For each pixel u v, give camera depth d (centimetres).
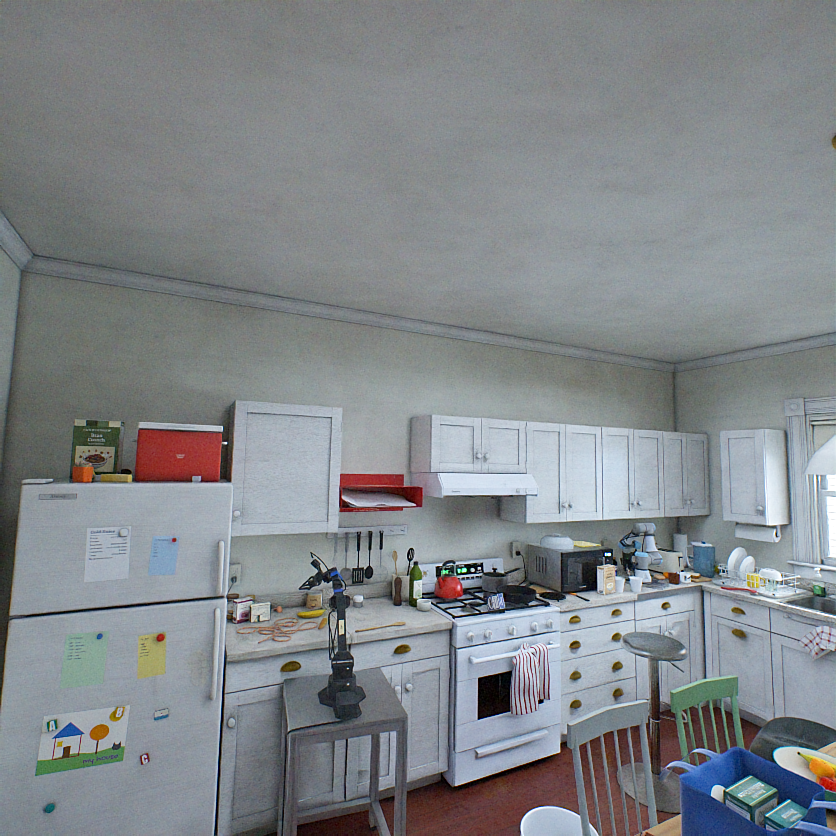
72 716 180.1
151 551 195.3
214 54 118.8
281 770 219.9
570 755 294.9
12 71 125.5
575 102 132.0
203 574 203.2
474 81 125.5
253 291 285.6
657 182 168.1
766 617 325.3
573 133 144.3
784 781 127.2
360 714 196.2
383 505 293.3
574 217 192.9
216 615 200.0
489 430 324.9
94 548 186.8
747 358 401.6
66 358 247.8
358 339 320.6
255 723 222.1
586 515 357.5
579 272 247.4
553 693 289.4
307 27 110.9
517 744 272.3
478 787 263.9
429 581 322.7
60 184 177.3
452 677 265.4
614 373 427.1
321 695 210.2
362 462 315.7
